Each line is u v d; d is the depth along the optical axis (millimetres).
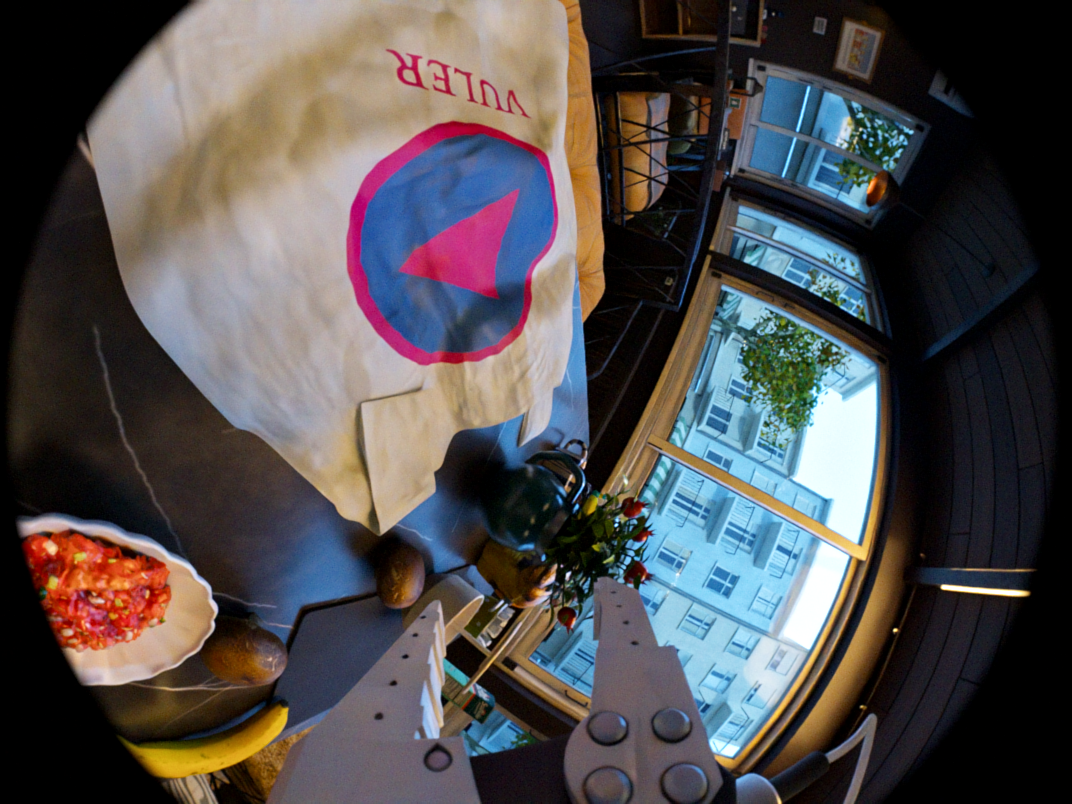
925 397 587
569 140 445
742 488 925
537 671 865
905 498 520
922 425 564
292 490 100
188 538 52
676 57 861
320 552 126
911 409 623
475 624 405
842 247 1171
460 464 231
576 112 392
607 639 52
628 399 1161
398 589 156
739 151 1317
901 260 792
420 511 207
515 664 856
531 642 932
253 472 79
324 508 121
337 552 139
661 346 1216
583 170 545
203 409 54
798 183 1199
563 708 724
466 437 221
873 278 977
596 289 943
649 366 1194
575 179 557
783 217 1422
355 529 148
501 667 864
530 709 713
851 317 929
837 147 698
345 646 169
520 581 355
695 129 1234
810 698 390
